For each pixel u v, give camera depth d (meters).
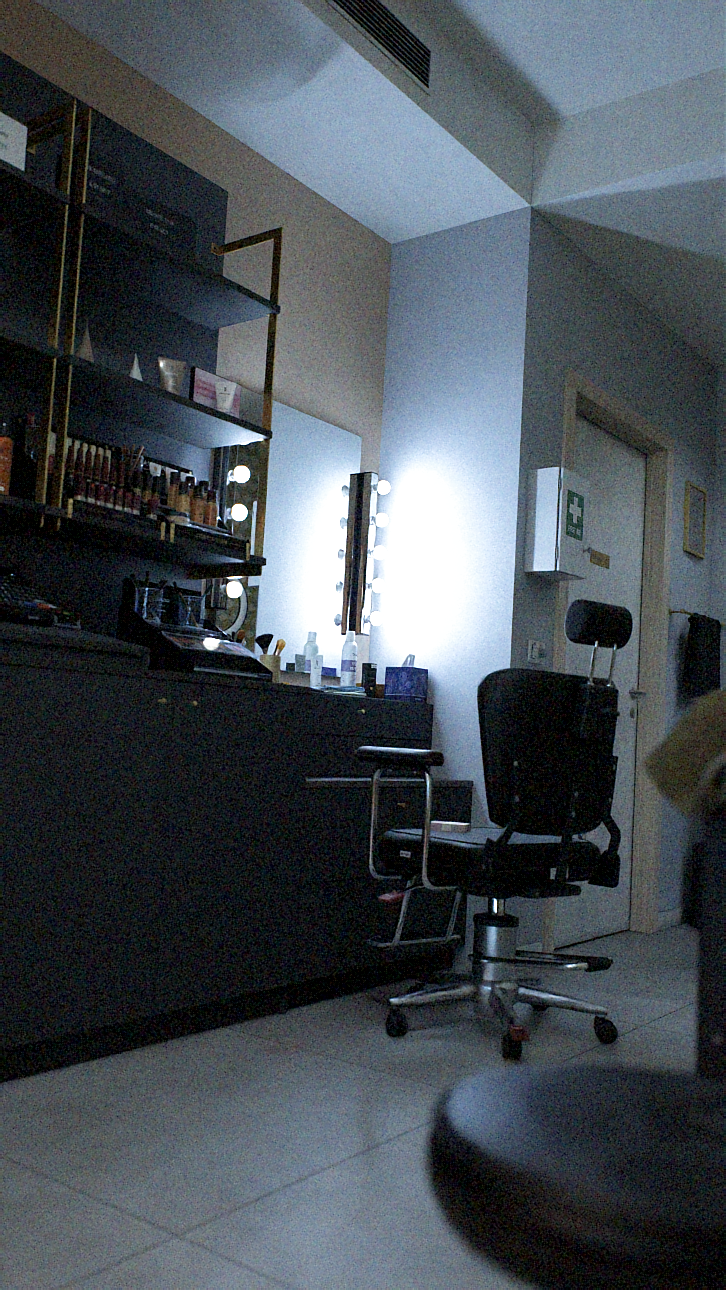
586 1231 0.705
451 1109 0.865
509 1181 0.749
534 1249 0.721
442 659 3.897
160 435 3.232
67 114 2.666
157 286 3.088
